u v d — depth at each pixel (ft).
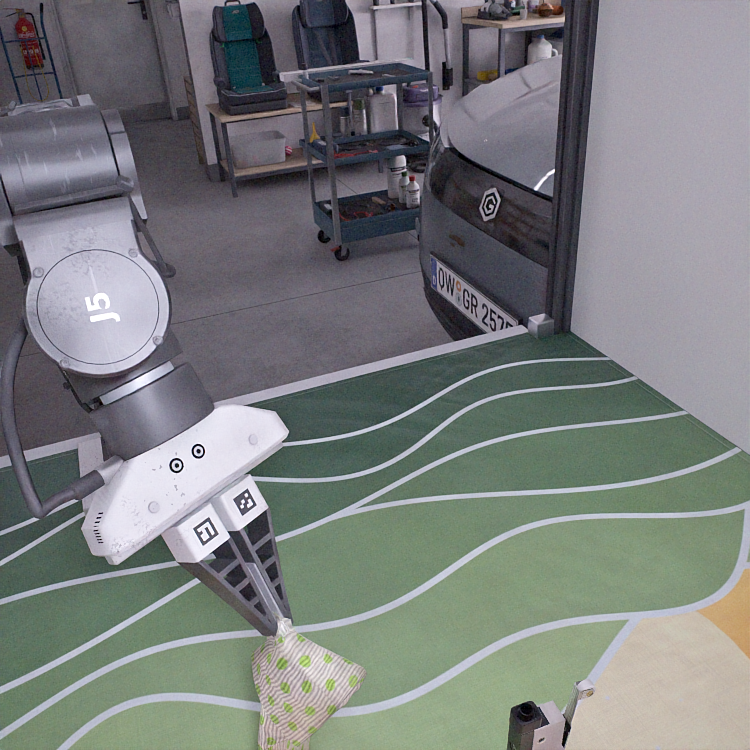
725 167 2.526
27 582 2.411
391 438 2.983
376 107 12.396
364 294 11.011
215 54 14.922
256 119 16.617
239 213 14.751
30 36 20.419
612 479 2.679
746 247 2.526
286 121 16.883
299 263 12.240
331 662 1.334
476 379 3.335
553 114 6.743
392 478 2.762
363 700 1.962
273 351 9.639
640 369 3.231
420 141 12.090
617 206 3.108
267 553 1.374
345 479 2.774
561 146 3.219
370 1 16.317
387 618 2.194
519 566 2.341
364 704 1.951
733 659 1.998
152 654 2.132
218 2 15.225
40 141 1.131
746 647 2.029
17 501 2.778
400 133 12.722
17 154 1.117
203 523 1.269
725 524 2.445
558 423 3.001
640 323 3.155
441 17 16.872
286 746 1.553
